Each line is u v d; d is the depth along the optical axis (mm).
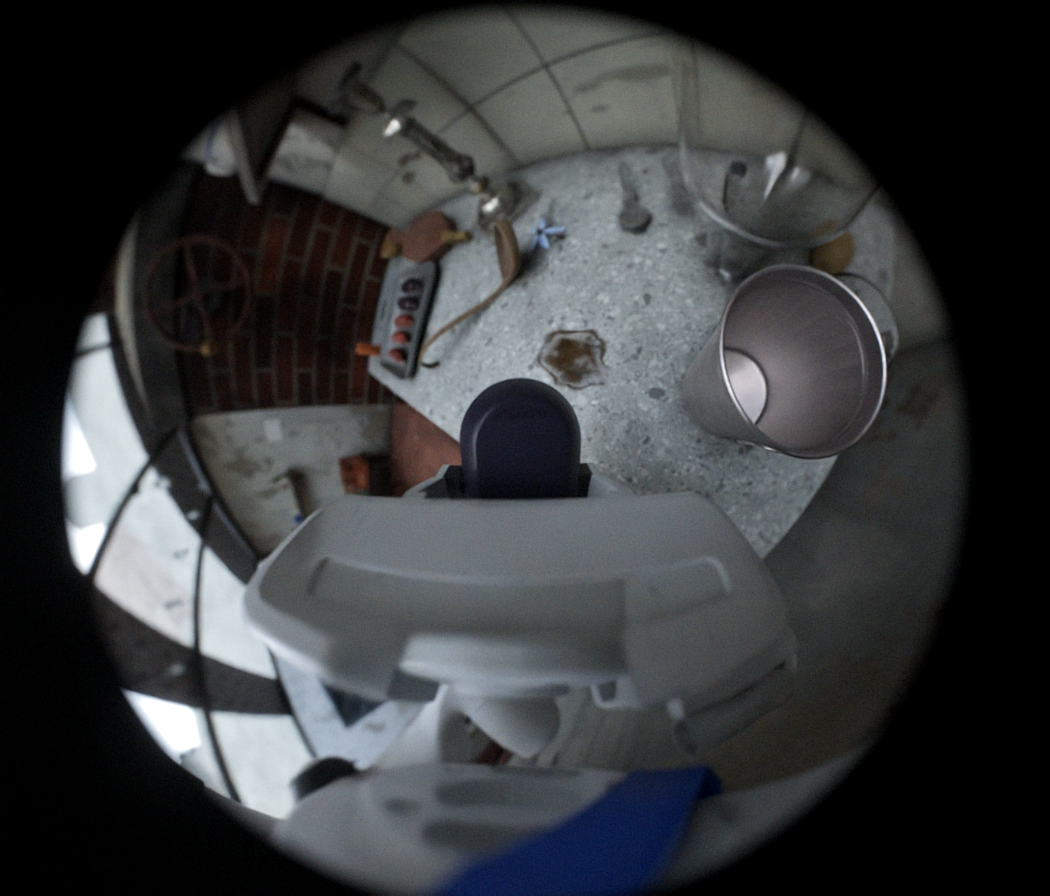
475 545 64
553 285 239
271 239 214
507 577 54
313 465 2011
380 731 1268
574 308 231
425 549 61
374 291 570
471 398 369
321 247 342
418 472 2393
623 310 198
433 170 216
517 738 153
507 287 281
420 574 54
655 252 155
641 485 226
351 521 70
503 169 211
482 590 52
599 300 211
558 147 142
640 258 168
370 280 534
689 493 81
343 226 346
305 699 1120
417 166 200
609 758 223
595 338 226
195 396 231
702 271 134
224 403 324
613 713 363
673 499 78
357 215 350
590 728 368
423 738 146
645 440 216
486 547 63
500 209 226
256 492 1460
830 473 188
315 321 471
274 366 428
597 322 219
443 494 120
